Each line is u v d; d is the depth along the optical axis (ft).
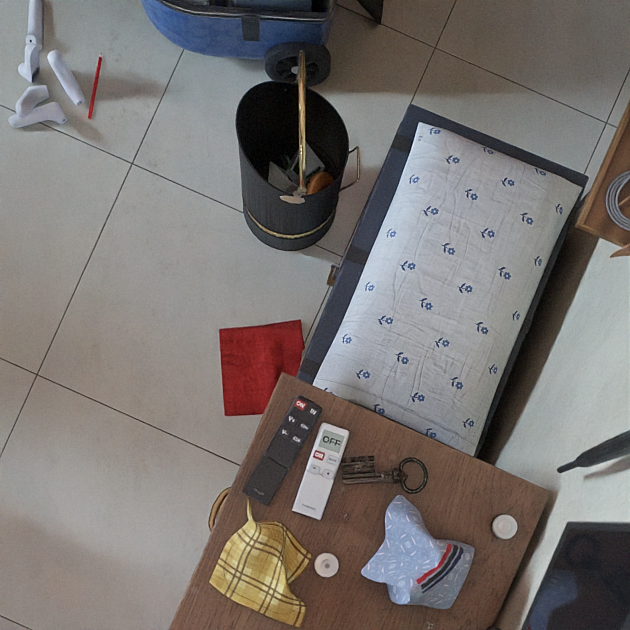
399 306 4.940
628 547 2.255
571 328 4.818
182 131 6.467
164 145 6.463
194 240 6.442
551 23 6.491
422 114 5.339
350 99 6.474
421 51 6.485
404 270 4.942
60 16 6.493
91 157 6.461
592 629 2.254
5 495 6.384
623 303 4.059
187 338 6.419
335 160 6.008
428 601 3.653
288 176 6.306
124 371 6.412
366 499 3.758
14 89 6.476
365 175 6.456
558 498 3.757
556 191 5.048
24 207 6.449
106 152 6.467
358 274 5.309
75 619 6.356
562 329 5.014
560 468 3.489
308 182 6.085
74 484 6.387
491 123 6.468
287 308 6.426
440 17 6.493
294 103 5.590
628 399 3.435
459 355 4.929
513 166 5.064
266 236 6.254
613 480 3.219
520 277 4.962
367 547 3.751
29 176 6.456
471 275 4.923
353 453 3.764
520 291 4.975
